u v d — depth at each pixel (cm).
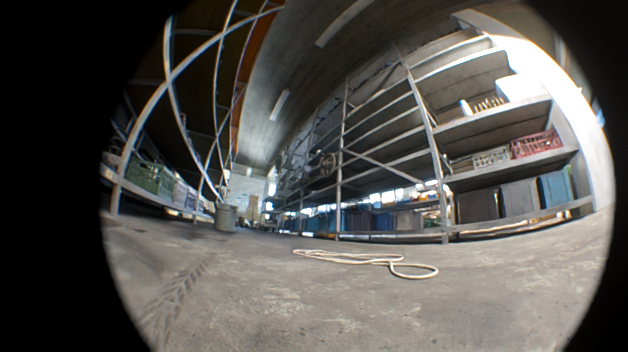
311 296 17.4
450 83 114.2
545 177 43.3
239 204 713.6
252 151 621.9
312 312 12.9
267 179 866.7
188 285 8.0
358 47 218.8
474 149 120.0
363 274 31.0
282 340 7.0
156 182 35.5
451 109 227.3
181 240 25.1
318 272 31.0
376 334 9.3
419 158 122.7
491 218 75.0
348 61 256.8
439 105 151.2
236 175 720.3
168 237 20.5
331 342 8.0
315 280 25.0
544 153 37.1
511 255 23.3
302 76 288.4
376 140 178.9
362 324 11.1
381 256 57.4
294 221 326.8
